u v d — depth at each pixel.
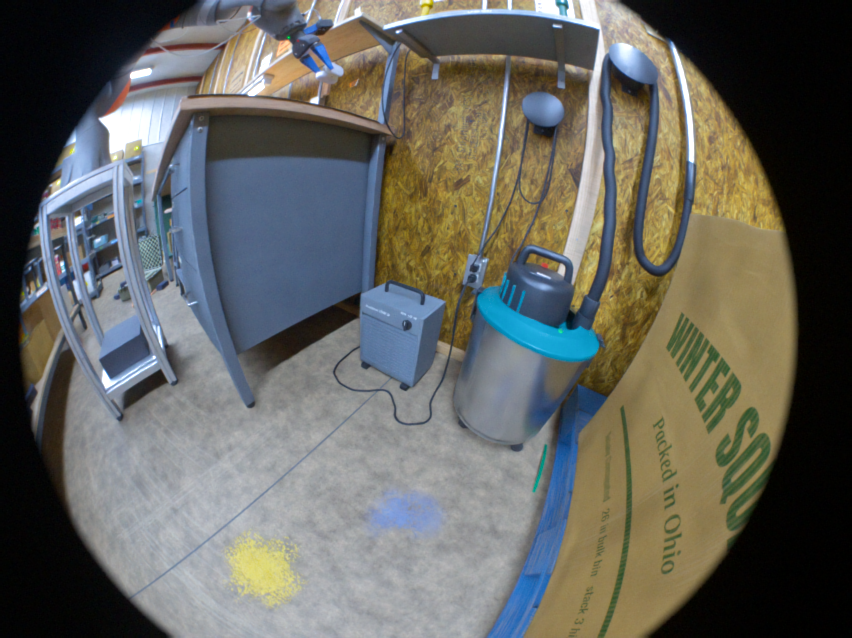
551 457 0.637
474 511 0.498
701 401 0.140
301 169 0.560
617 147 0.388
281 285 0.687
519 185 0.598
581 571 0.178
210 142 0.299
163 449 0.427
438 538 0.433
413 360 0.796
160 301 1.145
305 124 0.481
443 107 0.613
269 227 0.567
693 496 0.080
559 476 0.559
